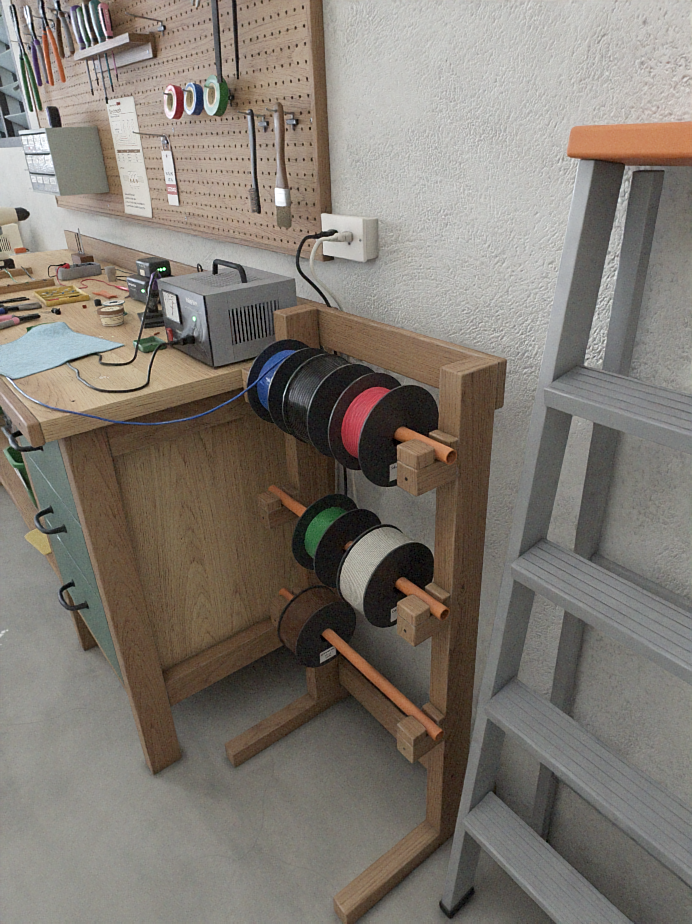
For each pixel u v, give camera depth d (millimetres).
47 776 1413
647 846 746
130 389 1060
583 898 895
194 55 1336
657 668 902
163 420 1127
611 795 785
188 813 1323
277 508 1225
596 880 1155
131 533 1212
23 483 1931
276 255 1365
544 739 860
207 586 1371
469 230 928
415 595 959
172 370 1154
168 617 1335
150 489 1205
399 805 1321
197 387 1107
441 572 952
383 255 1093
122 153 1799
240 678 1647
